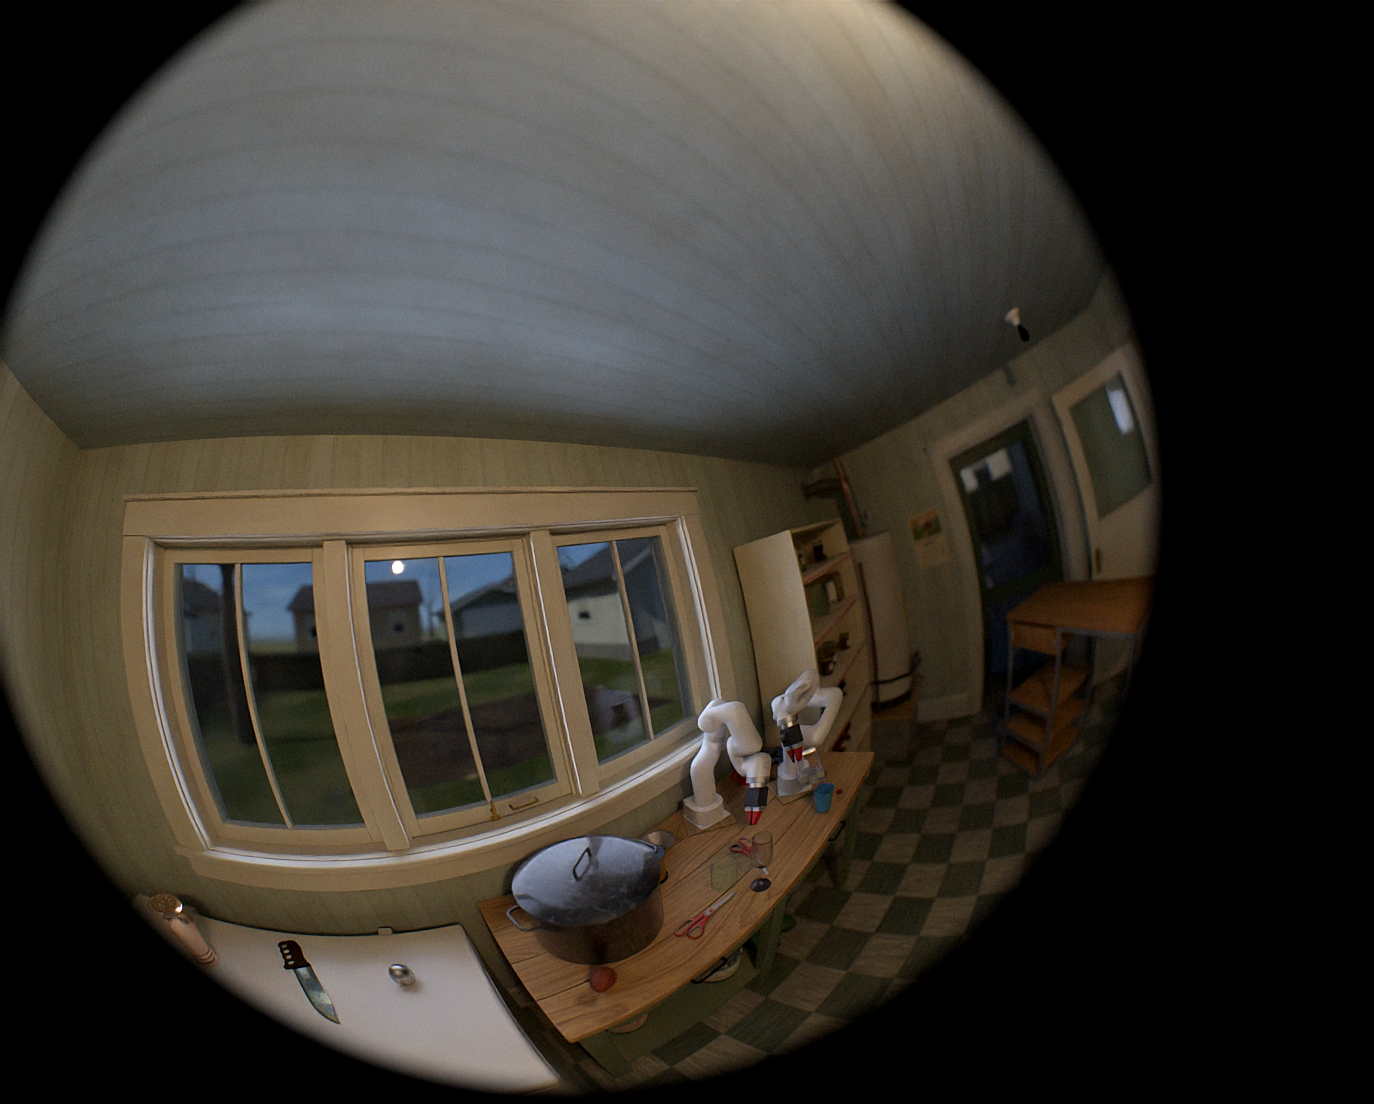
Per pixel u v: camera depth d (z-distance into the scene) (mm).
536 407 1008
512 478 1123
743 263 553
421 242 425
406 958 220
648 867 462
